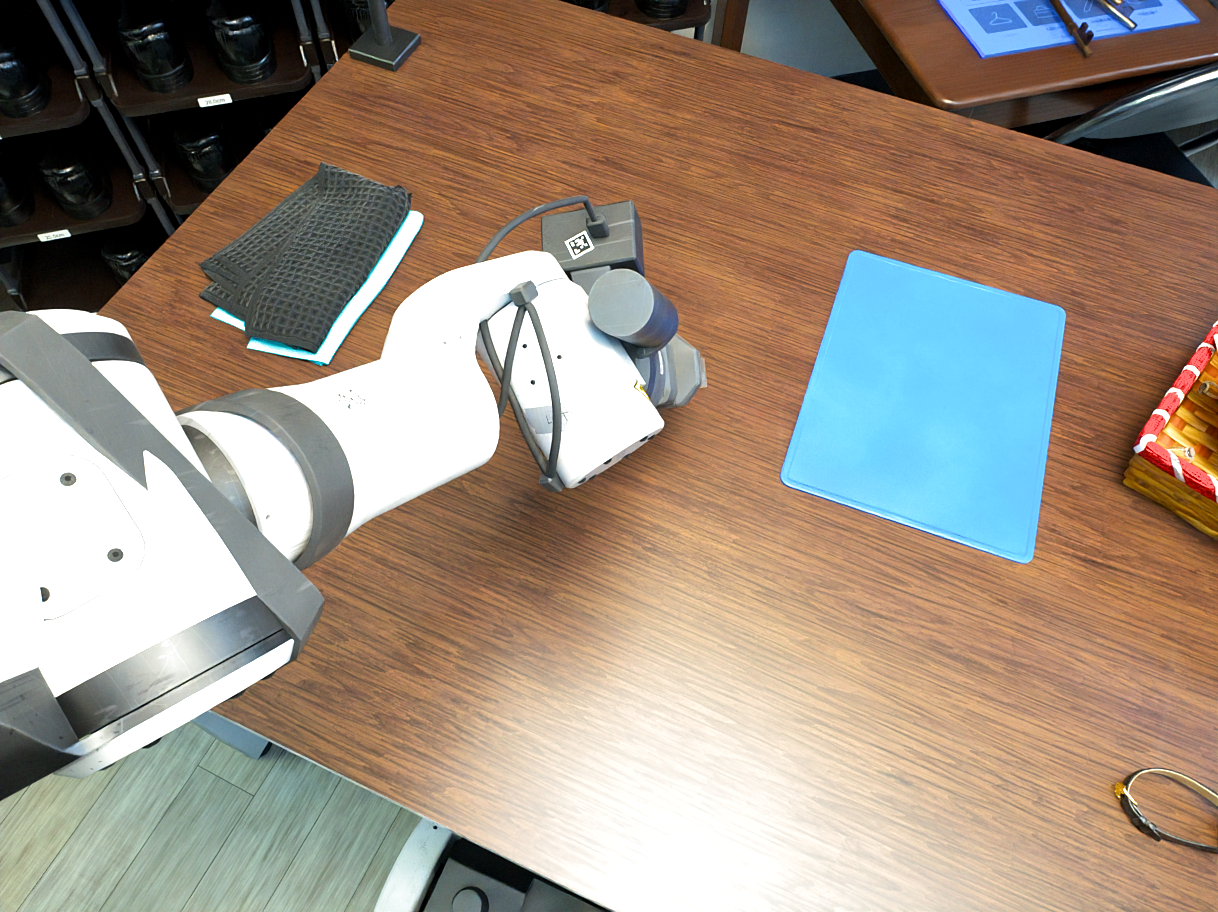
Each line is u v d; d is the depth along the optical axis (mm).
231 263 800
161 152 1410
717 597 666
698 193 885
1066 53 1093
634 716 619
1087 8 1139
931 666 642
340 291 776
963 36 1107
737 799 592
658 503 705
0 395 244
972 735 617
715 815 587
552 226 599
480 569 673
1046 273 840
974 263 844
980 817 590
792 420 748
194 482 274
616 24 1024
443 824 581
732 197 883
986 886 568
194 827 1288
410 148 910
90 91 1235
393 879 1079
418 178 888
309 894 1247
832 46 1964
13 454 242
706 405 754
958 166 913
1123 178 909
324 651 638
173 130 1467
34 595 233
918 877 570
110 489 251
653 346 516
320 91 953
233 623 262
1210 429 750
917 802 594
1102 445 742
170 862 1264
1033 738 617
